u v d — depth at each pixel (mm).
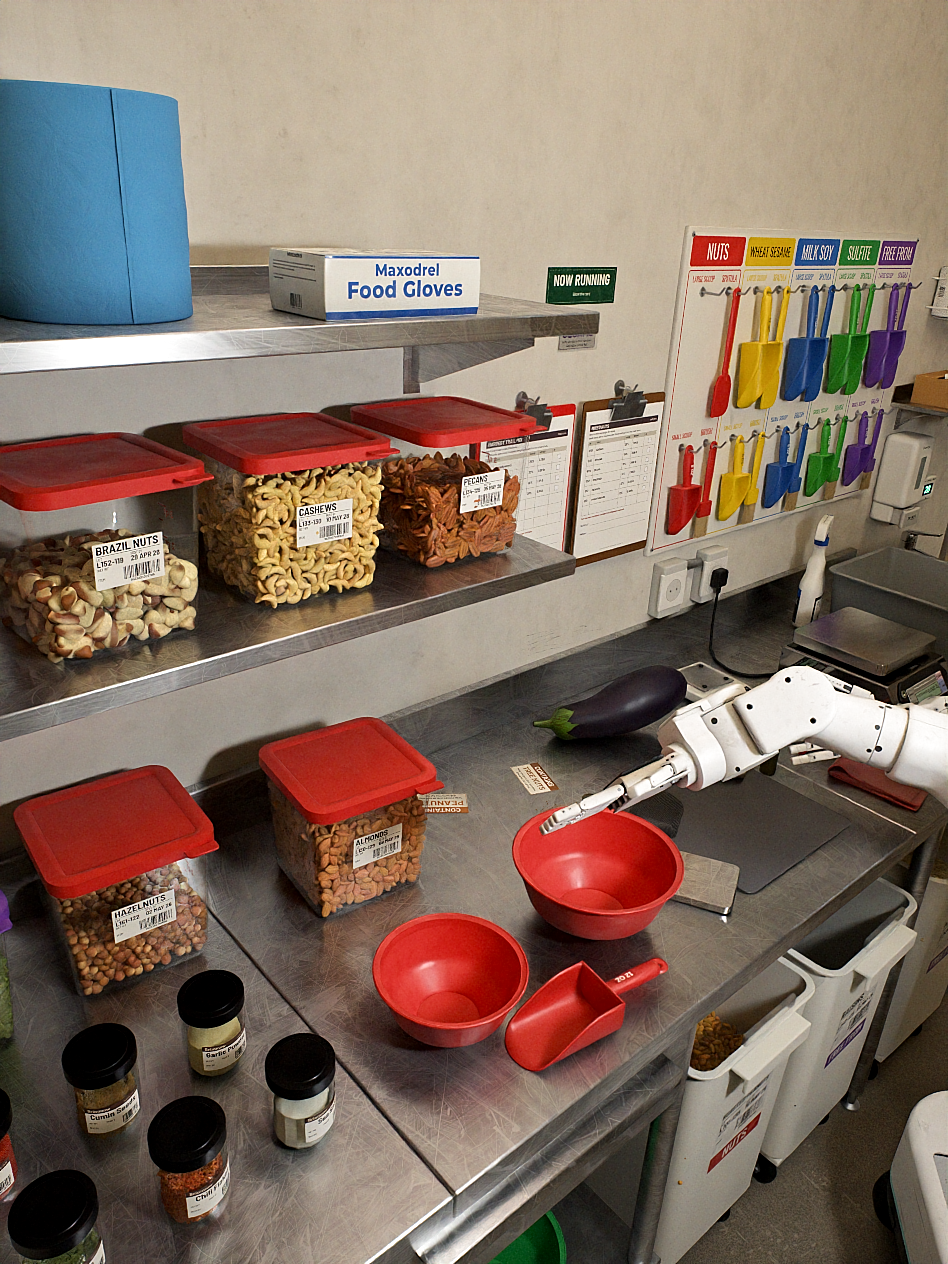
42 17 981
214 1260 900
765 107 1768
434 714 1708
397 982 1185
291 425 1212
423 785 1309
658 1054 1189
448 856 1467
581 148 1512
